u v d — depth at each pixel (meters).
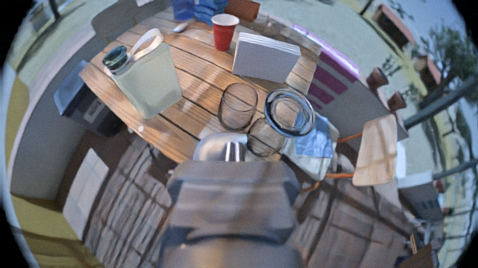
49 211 0.357
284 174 0.114
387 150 0.392
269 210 0.087
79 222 0.570
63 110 0.392
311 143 0.687
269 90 0.400
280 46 0.299
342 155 1.264
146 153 0.936
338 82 0.873
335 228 0.996
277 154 0.338
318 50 0.558
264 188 0.104
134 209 0.780
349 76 0.783
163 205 0.844
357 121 1.041
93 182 0.743
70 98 0.422
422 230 1.187
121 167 0.854
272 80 0.410
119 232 0.679
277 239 0.075
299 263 0.052
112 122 0.870
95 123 0.695
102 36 0.474
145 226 0.757
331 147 0.706
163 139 0.298
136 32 0.406
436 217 0.906
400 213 1.191
